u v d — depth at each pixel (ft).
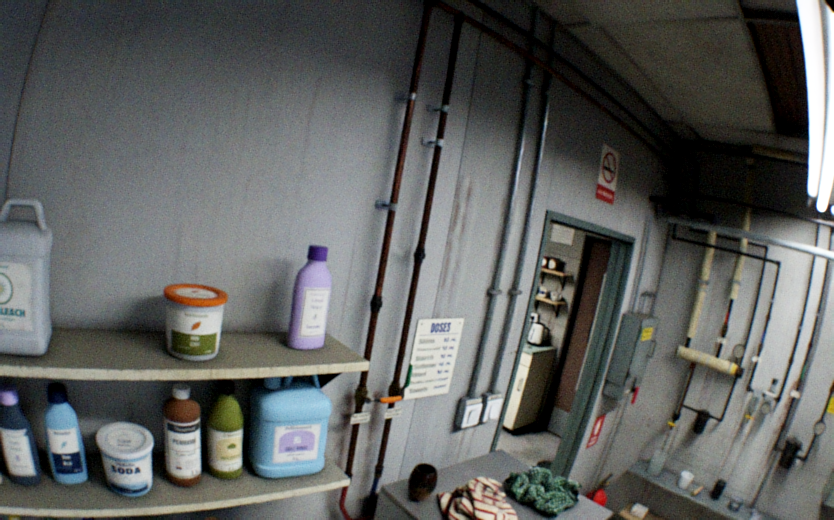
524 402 13.611
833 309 5.236
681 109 6.330
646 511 7.790
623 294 7.466
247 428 3.656
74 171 2.429
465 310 4.953
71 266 2.546
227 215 3.203
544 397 14.233
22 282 1.903
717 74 4.471
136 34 2.439
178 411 2.756
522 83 4.775
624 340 7.600
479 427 5.647
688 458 7.555
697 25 3.590
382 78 3.714
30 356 2.000
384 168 3.938
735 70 4.125
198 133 2.924
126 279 2.824
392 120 3.874
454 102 4.243
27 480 2.091
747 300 6.913
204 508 2.744
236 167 3.161
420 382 4.763
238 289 3.379
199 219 3.078
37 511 1.940
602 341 7.686
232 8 2.801
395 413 4.387
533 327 13.967
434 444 5.179
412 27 3.762
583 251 13.412
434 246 4.480
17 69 1.955
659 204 7.774
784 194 6.213
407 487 4.403
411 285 4.207
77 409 2.703
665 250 8.552
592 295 13.339
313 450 3.402
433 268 4.534
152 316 2.994
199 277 3.168
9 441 1.996
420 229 4.150
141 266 2.878
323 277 3.328
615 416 8.856
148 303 2.959
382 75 3.707
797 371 5.800
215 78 2.890
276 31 3.059
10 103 1.994
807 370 5.604
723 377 7.200
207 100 2.900
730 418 6.920
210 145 3.001
